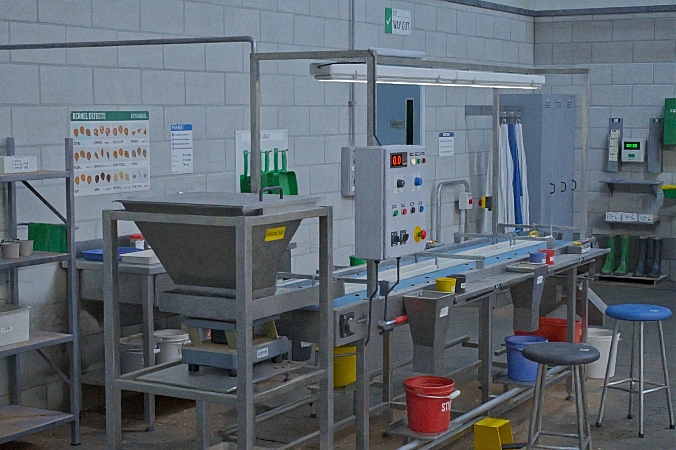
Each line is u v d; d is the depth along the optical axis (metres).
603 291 11.089
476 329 9.186
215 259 4.280
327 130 8.829
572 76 12.077
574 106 12.032
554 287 7.318
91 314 6.725
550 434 5.402
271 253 4.325
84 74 6.589
